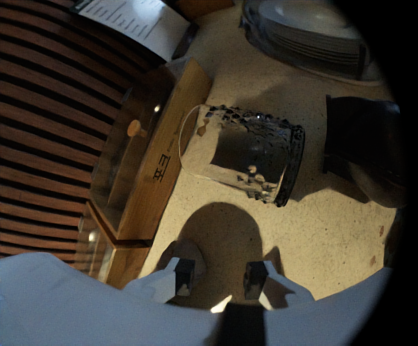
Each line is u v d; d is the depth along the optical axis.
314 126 0.099
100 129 0.333
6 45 0.097
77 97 0.269
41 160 0.260
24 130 0.223
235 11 0.195
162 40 0.270
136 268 0.220
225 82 0.195
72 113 0.275
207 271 0.156
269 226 0.123
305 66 0.095
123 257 0.193
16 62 0.145
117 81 0.314
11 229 0.232
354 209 0.056
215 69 0.214
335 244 0.065
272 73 0.138
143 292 0.052
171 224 0.212
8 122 0.189
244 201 0.149
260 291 0.054
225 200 0.165
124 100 0.269
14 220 0.240
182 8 0.277
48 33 0.157
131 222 0.190
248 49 0.168
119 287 0.208
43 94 0.225
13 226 0.236
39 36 0.142
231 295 0.126
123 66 0.306
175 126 0.189
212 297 0.140
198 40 0.268
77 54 0.224
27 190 0.258
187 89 0.181
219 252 0.154
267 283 0.051
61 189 0.310
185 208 0.202
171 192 0.225
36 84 0.196
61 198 0.323
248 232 0.137
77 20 0.175
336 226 0.069
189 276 0.068
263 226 0.127
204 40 0.252
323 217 0.083
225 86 0.194
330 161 0.076
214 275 0.149
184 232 0.193
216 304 0.134
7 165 0.212
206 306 0.140
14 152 0.210
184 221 0.198
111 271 0.186
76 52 0.220
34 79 0.187
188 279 0.068
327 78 0.075
